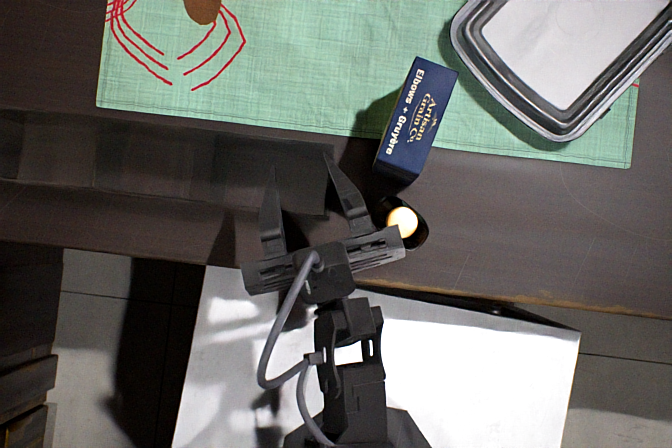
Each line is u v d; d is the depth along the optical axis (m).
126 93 1.325
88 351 2.100
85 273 2.103
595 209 1.318
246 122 1.322
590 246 1.318
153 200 1.323
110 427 2.097
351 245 1.084
